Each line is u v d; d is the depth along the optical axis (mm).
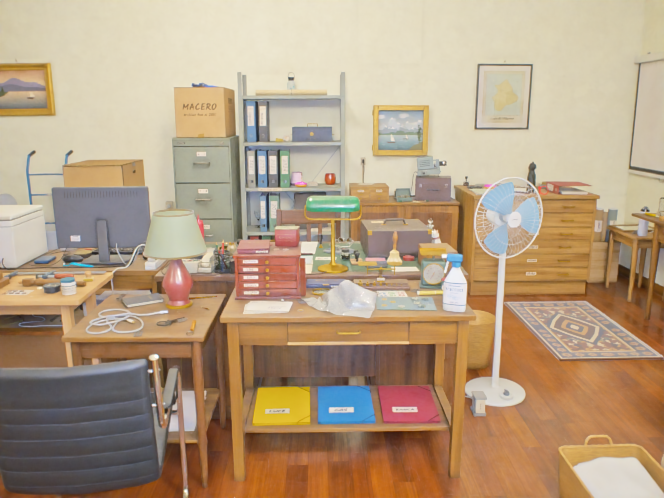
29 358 3124
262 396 2709
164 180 5403
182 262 2551
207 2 5064
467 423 2910
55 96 5215
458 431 2417
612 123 5362
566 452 2337
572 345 3867
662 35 4881
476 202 4765
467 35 5167
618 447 2338
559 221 4811
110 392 1620
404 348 2895
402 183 5451
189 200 4817
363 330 2318
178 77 5200
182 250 2429
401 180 5445
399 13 5115
